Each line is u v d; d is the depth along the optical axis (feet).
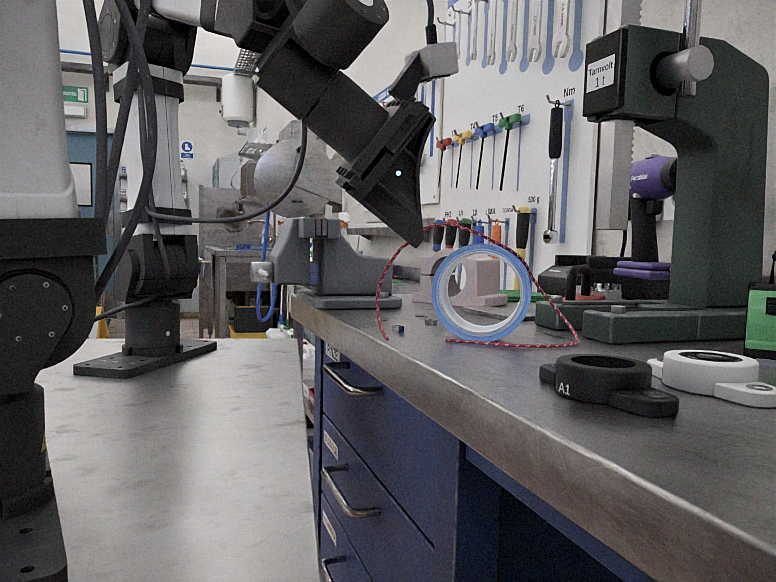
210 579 0.914
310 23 1.581
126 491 1.218
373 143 1.744
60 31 22.182
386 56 8.586
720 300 2.330
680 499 0.804
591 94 2.234
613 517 0.919
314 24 1.575
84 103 22.630
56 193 1.036
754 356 1.730
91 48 1.028
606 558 1.162
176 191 2.380
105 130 1.043
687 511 0.786
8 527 0.989
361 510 2.403
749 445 1.028
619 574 1.128
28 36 1.007
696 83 2.060
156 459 1.394
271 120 19.010
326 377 3.298
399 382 1.803
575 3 4.398
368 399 2.573
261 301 17.176
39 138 1.027
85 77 22.569
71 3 22.212
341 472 3.004
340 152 1.822
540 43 4.616
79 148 22.946
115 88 2.362
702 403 1.296
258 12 1.694
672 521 0.809
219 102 24.124
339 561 2.913
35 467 1.074
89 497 1.186
